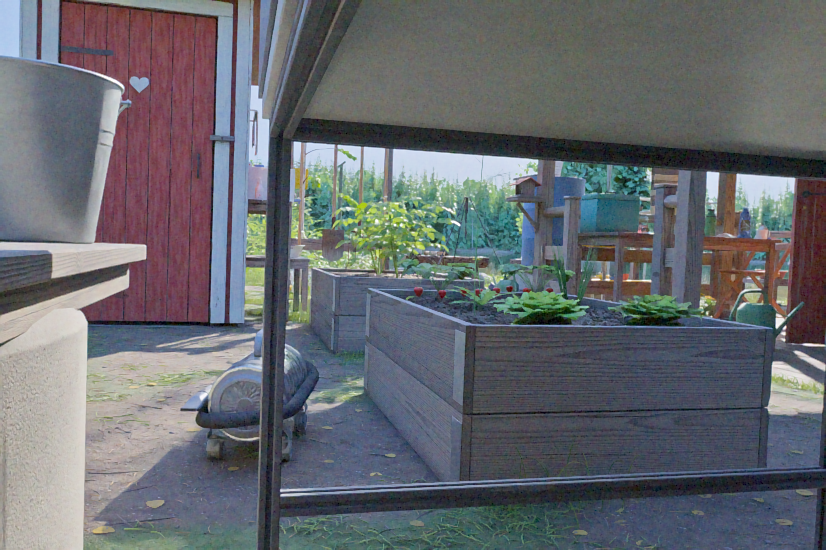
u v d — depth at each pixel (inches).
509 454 63.76
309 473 69.39
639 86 28.60
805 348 185.94
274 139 38.43
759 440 70.33
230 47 178.15
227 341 157.30
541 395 64.25
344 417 92.60
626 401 66.41
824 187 190.13
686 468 68.37
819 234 190.66
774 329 178.57
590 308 104.44
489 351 62.81
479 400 62.80
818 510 49.55
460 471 62.72
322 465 72.00
